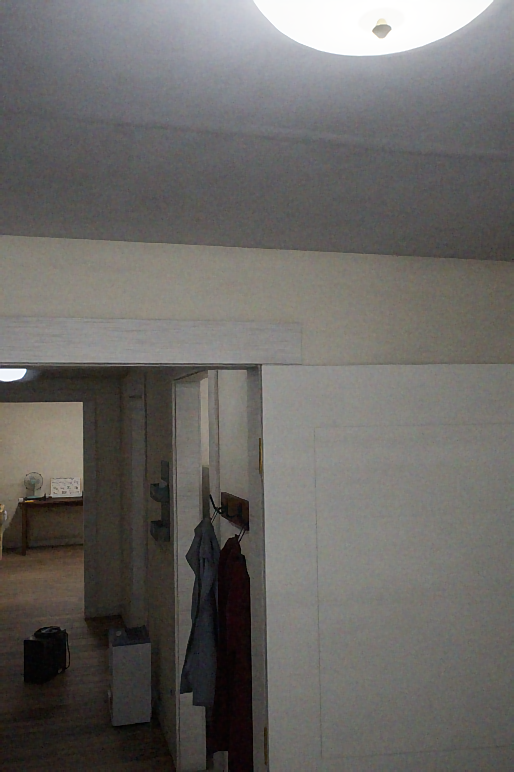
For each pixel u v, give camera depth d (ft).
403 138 3.781
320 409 5.868
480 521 5.953
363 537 5.844
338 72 3.051
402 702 5.808
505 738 5.881
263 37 2.763
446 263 6.611
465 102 3.363
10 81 3.078
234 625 6.810
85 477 22.076
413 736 5.803
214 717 7.014
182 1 2.517
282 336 6.070
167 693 12.703
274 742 5.691
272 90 3.206
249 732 6.733
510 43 2.840
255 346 5.999
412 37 2.139
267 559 5.760
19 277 5.561
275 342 6.049
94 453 22.189
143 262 5.835
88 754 12.826
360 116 3.497
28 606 23.431
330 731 5.735
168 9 2.564
